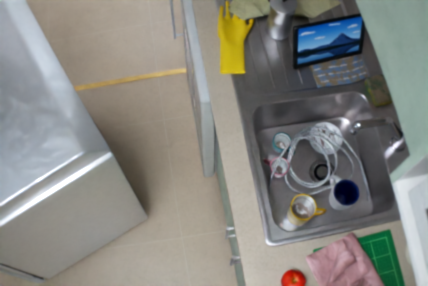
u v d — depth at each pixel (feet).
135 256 7.115
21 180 4.210
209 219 7.356
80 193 4.898
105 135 7.821
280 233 4.326
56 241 5.646
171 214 7.370
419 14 2.309
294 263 4.234
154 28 8.604
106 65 8.304
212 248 7.192
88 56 8.369
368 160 4.998
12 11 4.954
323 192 5.027
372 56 5.040
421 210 2.383
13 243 4.875
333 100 4.971
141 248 7.163
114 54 8.389
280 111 4.989
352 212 4.951
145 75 8.233
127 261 7.083
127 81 8.185
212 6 5.233
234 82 4.869
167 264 7.085
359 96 4.902
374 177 4.897
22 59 4.683
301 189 5.035
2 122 4.419
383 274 4.187
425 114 2.457
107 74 8.238
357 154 5.191
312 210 4.789
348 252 4.106
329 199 4.858
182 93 8.126
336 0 5.328
